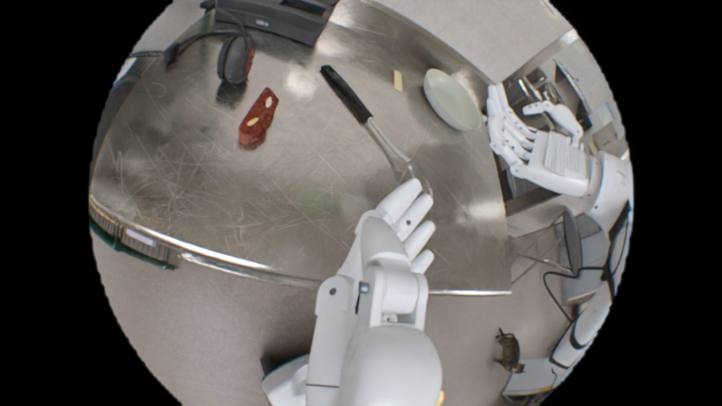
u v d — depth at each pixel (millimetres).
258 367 830
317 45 411
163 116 225
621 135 834
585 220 2613
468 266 389
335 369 71
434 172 429
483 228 450
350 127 368
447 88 584
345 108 379
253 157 274
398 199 131
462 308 1519
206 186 234
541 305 2178
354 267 108
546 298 2304
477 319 1557
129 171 182
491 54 530
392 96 456
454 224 407
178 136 231
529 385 1209
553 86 1680
